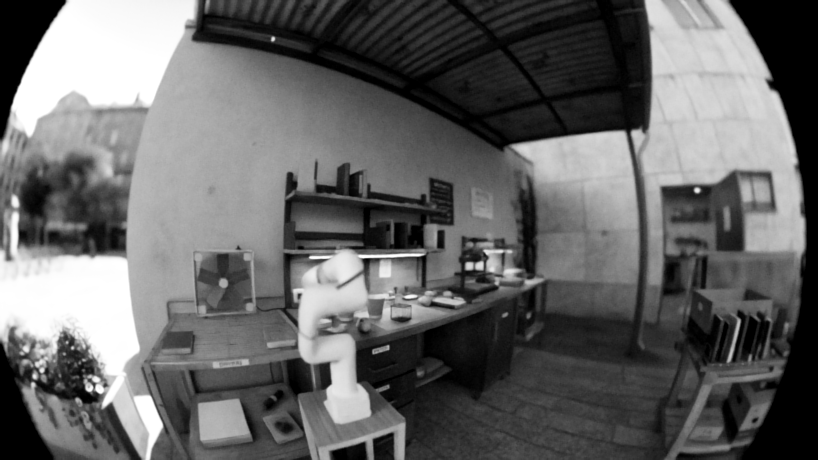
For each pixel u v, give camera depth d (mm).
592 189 3206
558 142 3627
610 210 2970
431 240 1927
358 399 660
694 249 3344
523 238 3625
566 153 3529
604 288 3024
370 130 1829
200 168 1074
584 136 3219
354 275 616
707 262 602
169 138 922
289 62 1367
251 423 859
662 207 2231
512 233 3366
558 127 2447
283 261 1382
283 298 1409
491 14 1040
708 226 2912
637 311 1745
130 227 796
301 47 1402
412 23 1223
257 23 1043
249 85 1211
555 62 1333
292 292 1402
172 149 945
